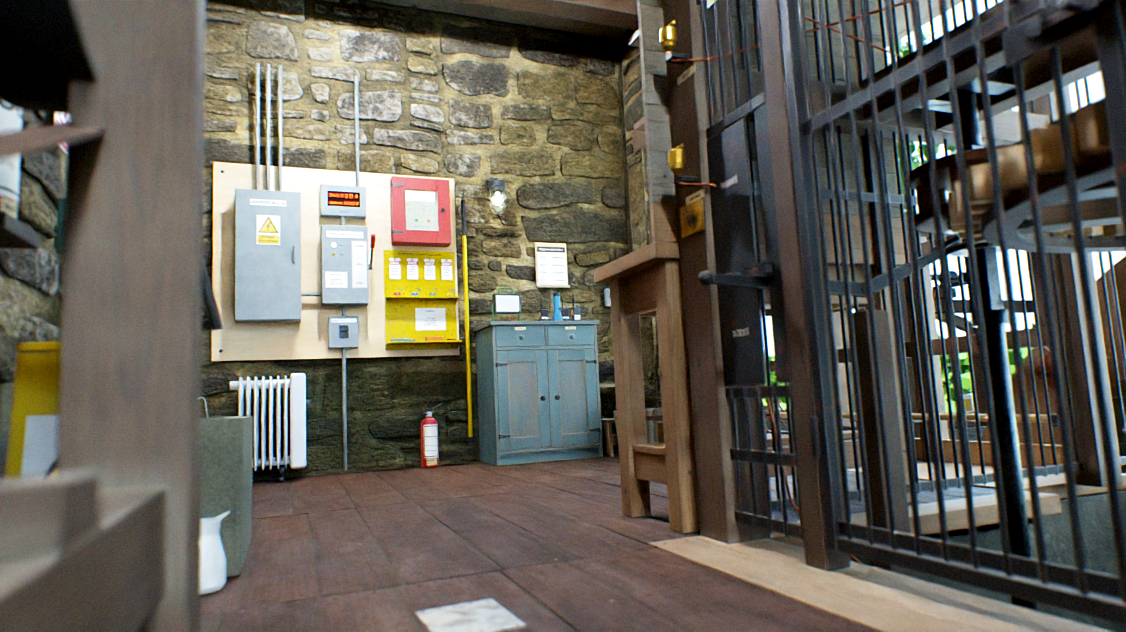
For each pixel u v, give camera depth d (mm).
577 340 4609
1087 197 1347
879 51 2539
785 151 1668
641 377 2402
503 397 4375
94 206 670
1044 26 1080
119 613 476
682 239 2077
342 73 4689
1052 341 1096
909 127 2344
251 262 4180
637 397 2386
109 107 685
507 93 5128
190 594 664
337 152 4629
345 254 4390
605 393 5128
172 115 705
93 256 664
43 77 667
